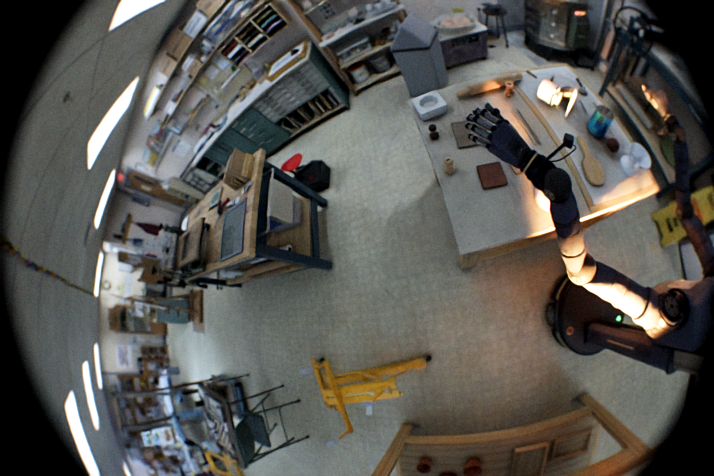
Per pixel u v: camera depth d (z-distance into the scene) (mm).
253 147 2551
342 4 1364
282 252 1310
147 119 1864
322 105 2275
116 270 3252
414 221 1582
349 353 1546
